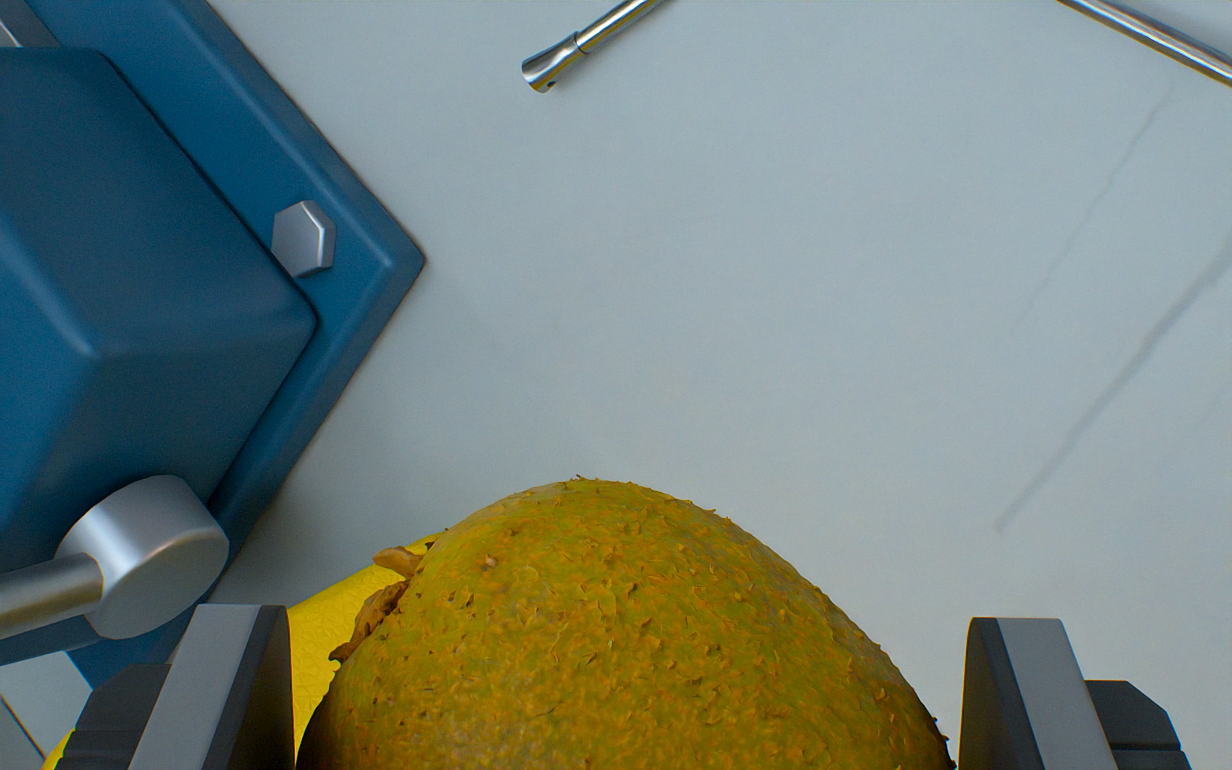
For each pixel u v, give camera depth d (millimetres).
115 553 458
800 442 431
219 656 178
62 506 464
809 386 429
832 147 421
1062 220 396
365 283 474
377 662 180
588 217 455
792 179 426
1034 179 398
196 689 173
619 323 453
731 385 439
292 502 511
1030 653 180
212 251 475
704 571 177
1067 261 396
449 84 472
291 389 490
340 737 180
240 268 475
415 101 477
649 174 445
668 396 448
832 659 178
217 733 167
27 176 459
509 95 463
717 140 435
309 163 481
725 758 168
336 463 502
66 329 435
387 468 493
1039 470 403
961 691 417
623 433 455
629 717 169
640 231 448
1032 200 398
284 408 492
